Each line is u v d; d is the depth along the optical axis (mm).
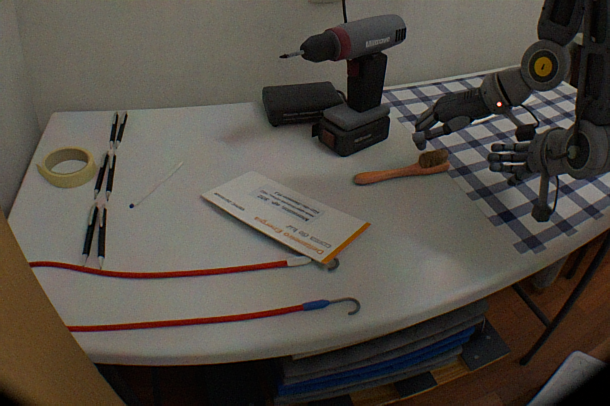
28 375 66
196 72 919
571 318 853
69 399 81
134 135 780
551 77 514
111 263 460
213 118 859
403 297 418
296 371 568
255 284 450
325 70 984
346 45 680
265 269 476
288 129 822
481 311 666
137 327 359
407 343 628
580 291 648
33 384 66
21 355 69
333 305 415
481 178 634
